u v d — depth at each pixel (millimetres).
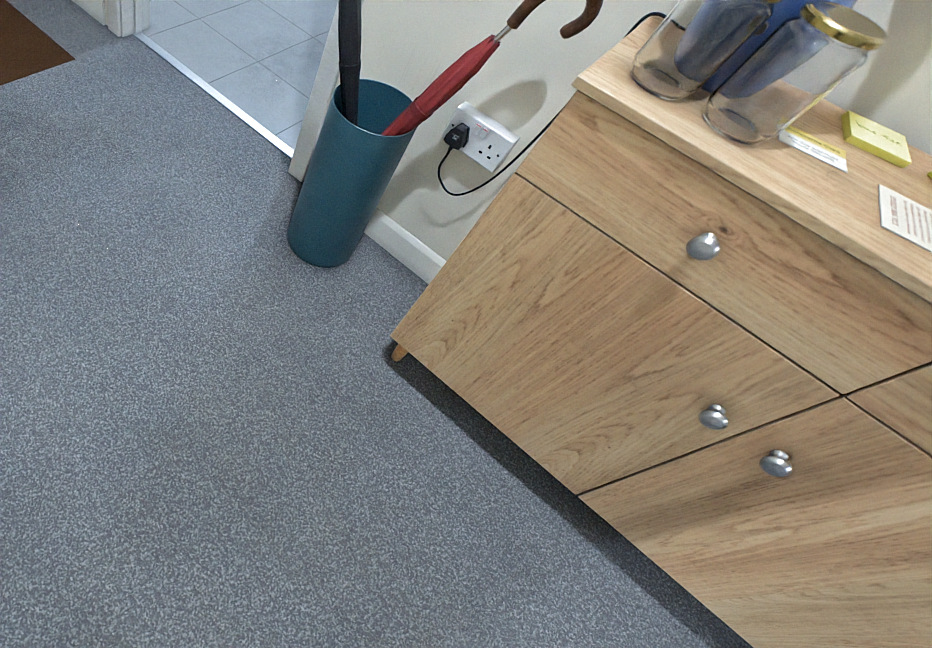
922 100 725
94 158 1560
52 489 1042
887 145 706
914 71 716
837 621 847
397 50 1215
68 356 1202
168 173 1579
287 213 1573
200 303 1343
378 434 1229
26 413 1115
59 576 964
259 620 980
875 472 698
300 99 1901
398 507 1143
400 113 1233
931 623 750
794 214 608
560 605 1089
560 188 784
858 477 715
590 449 1007
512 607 1071
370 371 1320
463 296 1022
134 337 1258
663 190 693
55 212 1424
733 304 708
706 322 743
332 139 1169
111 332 1254
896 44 714
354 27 1063
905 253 588
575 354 918
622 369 872
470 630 1034
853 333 636
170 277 1371
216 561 1022
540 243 853
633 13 888
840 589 815
